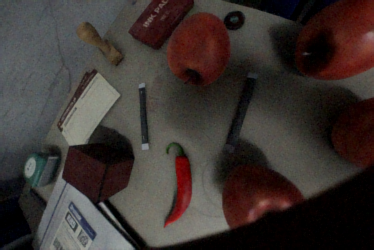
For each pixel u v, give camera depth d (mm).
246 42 145
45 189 218
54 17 198
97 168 121
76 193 172
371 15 57
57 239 171
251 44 143
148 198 155
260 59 138
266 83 133
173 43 99
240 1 677
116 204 167
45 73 234
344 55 72
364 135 72
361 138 74
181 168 128
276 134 124
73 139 203
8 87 196
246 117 135
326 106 114
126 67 194
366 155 72
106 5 253
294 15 341
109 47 186
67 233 166
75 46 253
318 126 114
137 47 193
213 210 132
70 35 234
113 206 168
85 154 128
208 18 84
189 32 86
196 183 141
